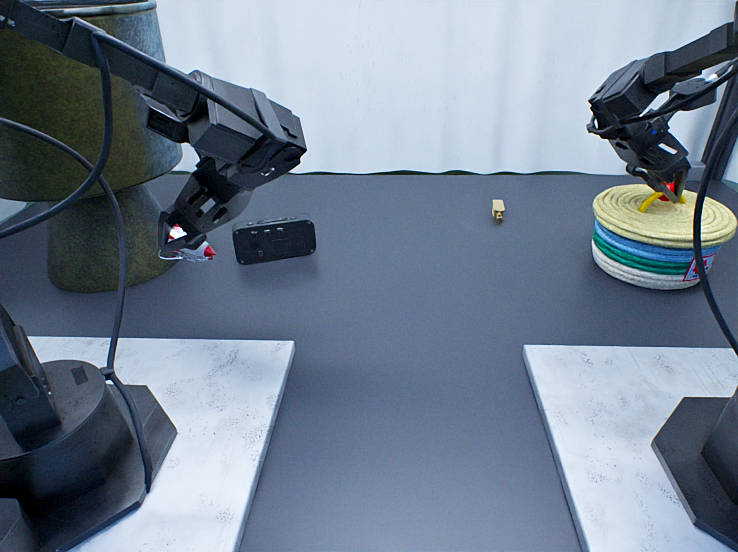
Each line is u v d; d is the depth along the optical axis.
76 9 0.587
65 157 0.652
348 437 0.541
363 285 0.800
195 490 0.469
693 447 0.491
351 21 1.063
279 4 1.053
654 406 0.549
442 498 0.477
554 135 1.188
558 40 1.075
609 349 0.632
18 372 0.388
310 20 1.075
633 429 0.522
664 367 0.602
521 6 1.047
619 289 0.779
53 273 0.804
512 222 0.988
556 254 0.876
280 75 1.130
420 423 0.556
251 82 1.147
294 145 0.489
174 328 0.711
